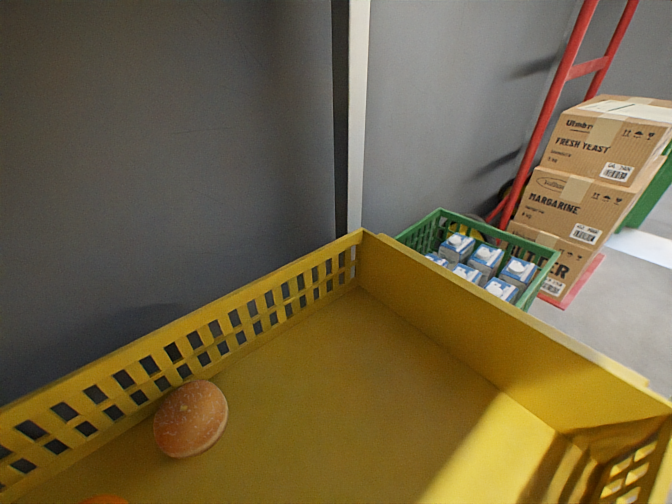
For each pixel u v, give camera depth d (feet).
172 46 1.191
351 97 1.532
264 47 1.412
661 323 2.830
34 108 1.031
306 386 1.367
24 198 1.118
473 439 1.172
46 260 1.247
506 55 2.811
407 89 2.164
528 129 3.984
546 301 3.070
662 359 2.540
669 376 2.421
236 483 1.083
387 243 1.520
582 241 2.691
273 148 1.688
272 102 1.560
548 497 1.028
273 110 1.584
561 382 1.084
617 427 0.997
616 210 2.426
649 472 0.775
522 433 1.184
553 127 3.774
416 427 1.213
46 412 0.997
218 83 1.356
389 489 1.055
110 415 1.802
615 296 3.112
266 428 1.228
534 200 2.848
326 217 2.234
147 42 1.139
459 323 1.355
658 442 0.836
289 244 2.115
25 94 1.004
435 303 1.423
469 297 1.250
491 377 1.337
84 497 1.069
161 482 1.094
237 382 1.392
